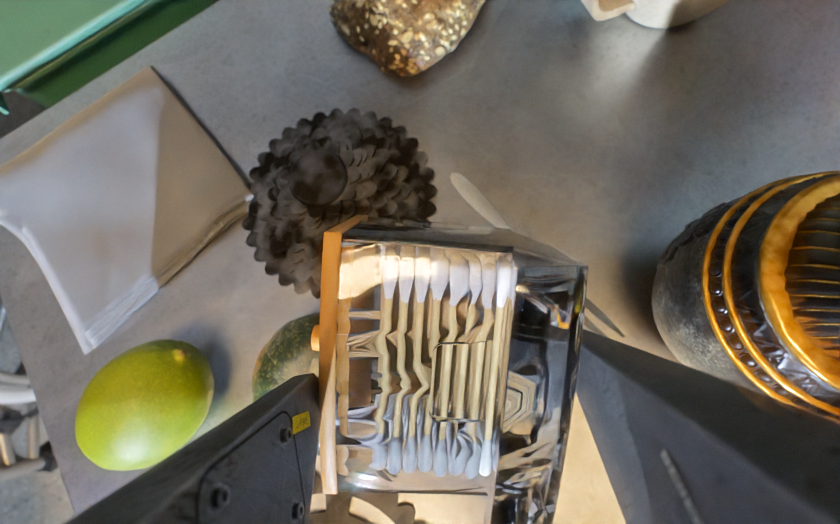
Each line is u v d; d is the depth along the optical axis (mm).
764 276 127
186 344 228
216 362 254
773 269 127
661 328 184
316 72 289
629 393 74
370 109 278
